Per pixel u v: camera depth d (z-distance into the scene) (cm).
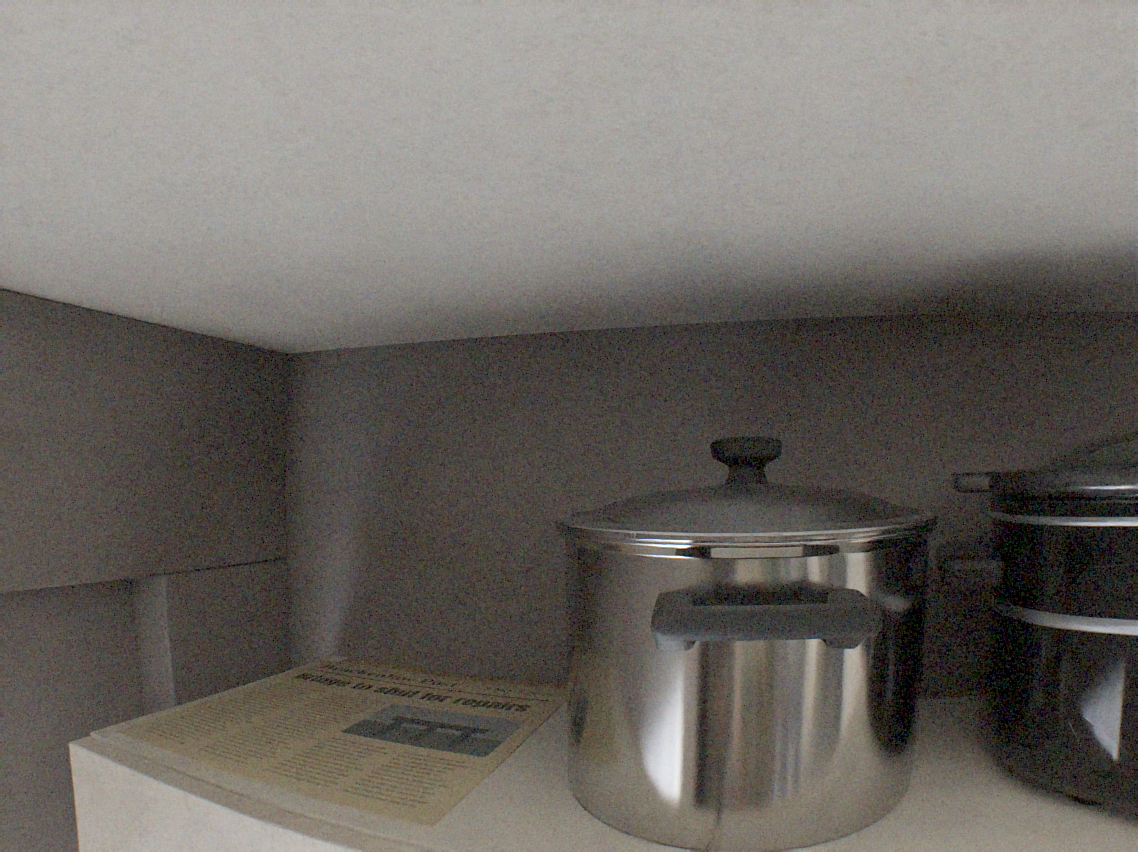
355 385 68.5
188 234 33.4
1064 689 28.7
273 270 41.2
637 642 32.6
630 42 19.0
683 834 30.3
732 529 30.7
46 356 43.0
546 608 61.1
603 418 60.9
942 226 33.2
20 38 15.2
